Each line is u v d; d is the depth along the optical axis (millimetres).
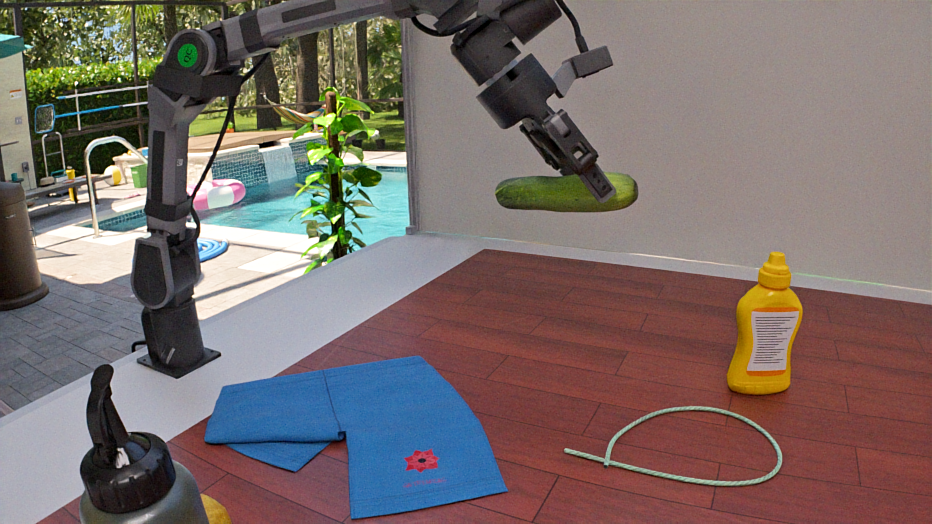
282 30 585
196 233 719
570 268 1091
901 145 875
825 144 942
